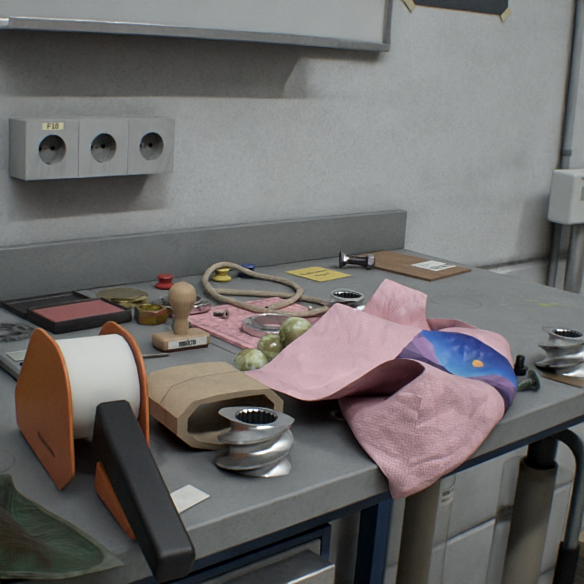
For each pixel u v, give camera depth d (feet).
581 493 4.299
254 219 4.909
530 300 4.550
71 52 4.009
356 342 3.131
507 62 6.011
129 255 4.374
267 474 2.484
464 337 3.268
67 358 2.224
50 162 3.942
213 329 3.721
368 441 2.620
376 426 2.614
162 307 3.830
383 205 5.531
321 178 5.155
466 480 6.789
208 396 2.575
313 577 2.579
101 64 4.119
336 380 2.960
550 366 3.432
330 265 5.062
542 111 6.387
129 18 4.100
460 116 5.815
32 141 3.803
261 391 2.662
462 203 6.019
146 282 4.465
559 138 6.596
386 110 5.369
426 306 4.326
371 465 2.587
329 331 3.149
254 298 4.289
